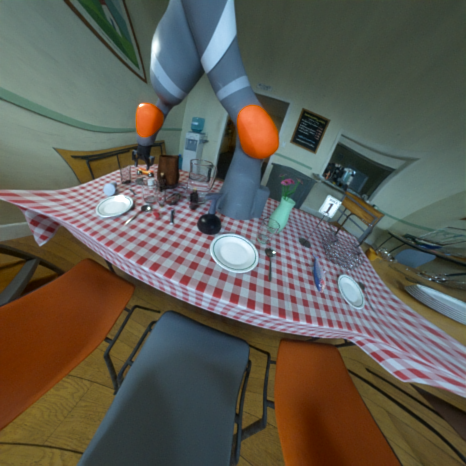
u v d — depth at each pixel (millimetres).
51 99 868
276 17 1450
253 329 937
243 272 414
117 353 579
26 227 914
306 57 1520
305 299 395
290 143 2357
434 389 862
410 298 534
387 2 1353
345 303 411
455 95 1553
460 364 340
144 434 268
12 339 332
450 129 1675
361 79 1532
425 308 504
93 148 1126
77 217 387
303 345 517
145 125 448
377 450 351
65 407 465
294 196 1594
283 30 1471
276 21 1459
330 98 1665
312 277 485
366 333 314
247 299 349
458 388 330
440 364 312
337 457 321
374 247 2874
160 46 294
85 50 954
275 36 1498
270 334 926
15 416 270
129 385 302
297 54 1523
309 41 1469
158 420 279
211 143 2735
